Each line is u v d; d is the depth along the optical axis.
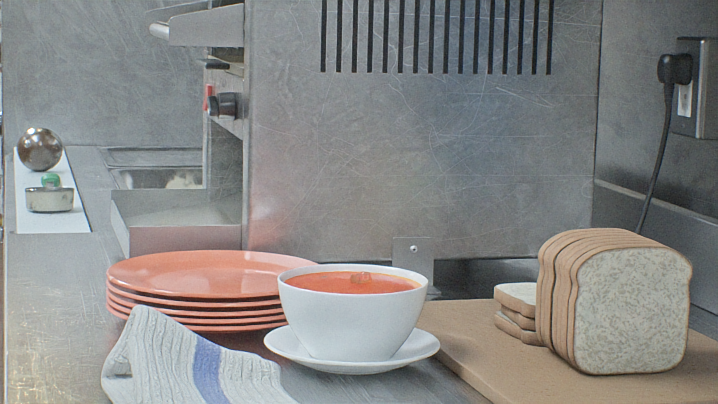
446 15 1.605
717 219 1.570
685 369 1.266
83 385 1.214
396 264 1.634
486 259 1.666
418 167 1.625
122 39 3.077
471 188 1.645
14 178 2.690
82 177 2.581
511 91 1.638
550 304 1.273
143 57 3.094
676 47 1.667
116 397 1.134
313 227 1.606
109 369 1.181
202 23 1.586
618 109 1.938
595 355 1.232
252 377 1.160
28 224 2.074
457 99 1.624
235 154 1.922
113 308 1.423
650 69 1.840
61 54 3.051
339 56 1.583
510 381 1.213
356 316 1.239
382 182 1.618
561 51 1.646
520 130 1.648
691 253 1.596
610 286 1.225
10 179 2.675
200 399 1.063
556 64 1.647
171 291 1.357
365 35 1.587
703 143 1.702
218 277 1.487
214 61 1.733
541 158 1.660
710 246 1.553
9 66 3.029
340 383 1.240
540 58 1.641
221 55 1.892
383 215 1.624
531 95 1.645
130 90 3.098
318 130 1.590
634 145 1.890
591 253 1.220
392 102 1.606
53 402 1.163
